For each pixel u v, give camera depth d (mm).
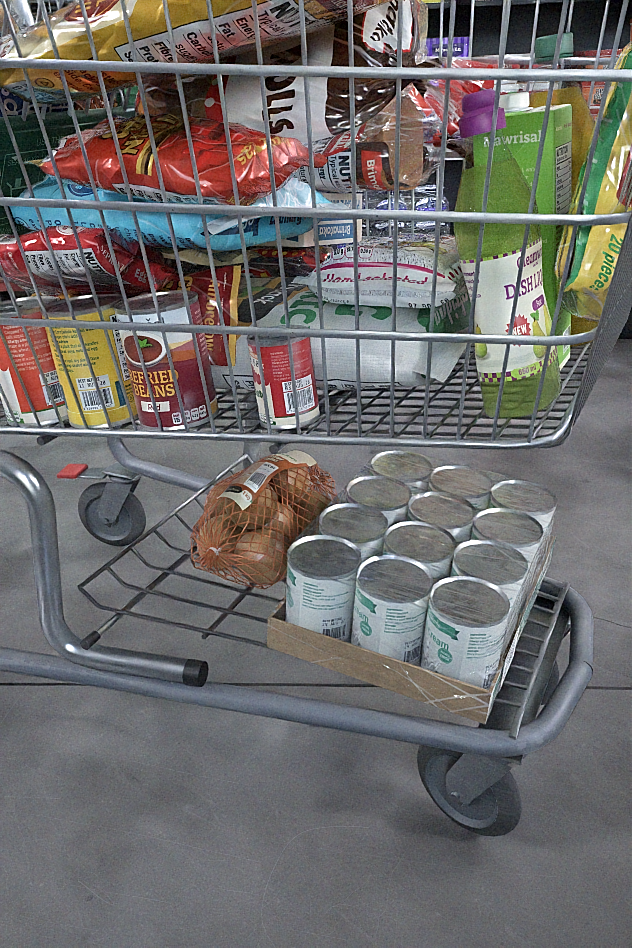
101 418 775
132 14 595
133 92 2345
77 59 625
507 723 843
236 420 759
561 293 568
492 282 634
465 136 626
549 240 705
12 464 793
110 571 936
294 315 791
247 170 650
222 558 948
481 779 844
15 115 812
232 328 665
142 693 886
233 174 609
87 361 739
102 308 743
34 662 918
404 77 534
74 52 621
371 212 582
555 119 669
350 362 740
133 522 1437
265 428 743
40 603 864
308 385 713
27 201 676
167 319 712
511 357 649
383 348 733
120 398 776
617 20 2487
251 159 654
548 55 750
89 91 664
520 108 706
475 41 2526
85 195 758
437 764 899
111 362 761
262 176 663
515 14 2491
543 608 943
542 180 688
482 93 612
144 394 742
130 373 746
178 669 860
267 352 692
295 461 997
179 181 644
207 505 1008
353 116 561
